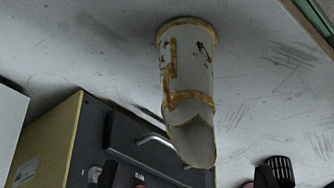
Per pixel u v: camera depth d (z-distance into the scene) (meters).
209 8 0.431
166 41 0.435
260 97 0.554
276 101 0.561
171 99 0.384
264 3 0.423
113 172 0.195
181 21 0.436
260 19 0.441
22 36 0.472
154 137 0.540
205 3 0.425
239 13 0.435
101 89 0.549
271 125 0.610
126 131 0.549
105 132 0.538
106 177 0.188
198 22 0.437
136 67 0.511
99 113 0.545
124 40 0.473
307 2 1.350
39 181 0.494
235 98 0.558
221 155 0.689
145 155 0.557
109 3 0.429
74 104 0.527
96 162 0.504
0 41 0.479
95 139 0.520
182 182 0.593
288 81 0.525
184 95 0.384
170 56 0.419
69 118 0.518
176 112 0.383
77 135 0.500
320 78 0.518
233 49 0.480
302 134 0.628
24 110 0.521
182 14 0.438
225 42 0.471
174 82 0.397
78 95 0.532
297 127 0.612
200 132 0.414
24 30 0.464
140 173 0.555
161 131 0.632
